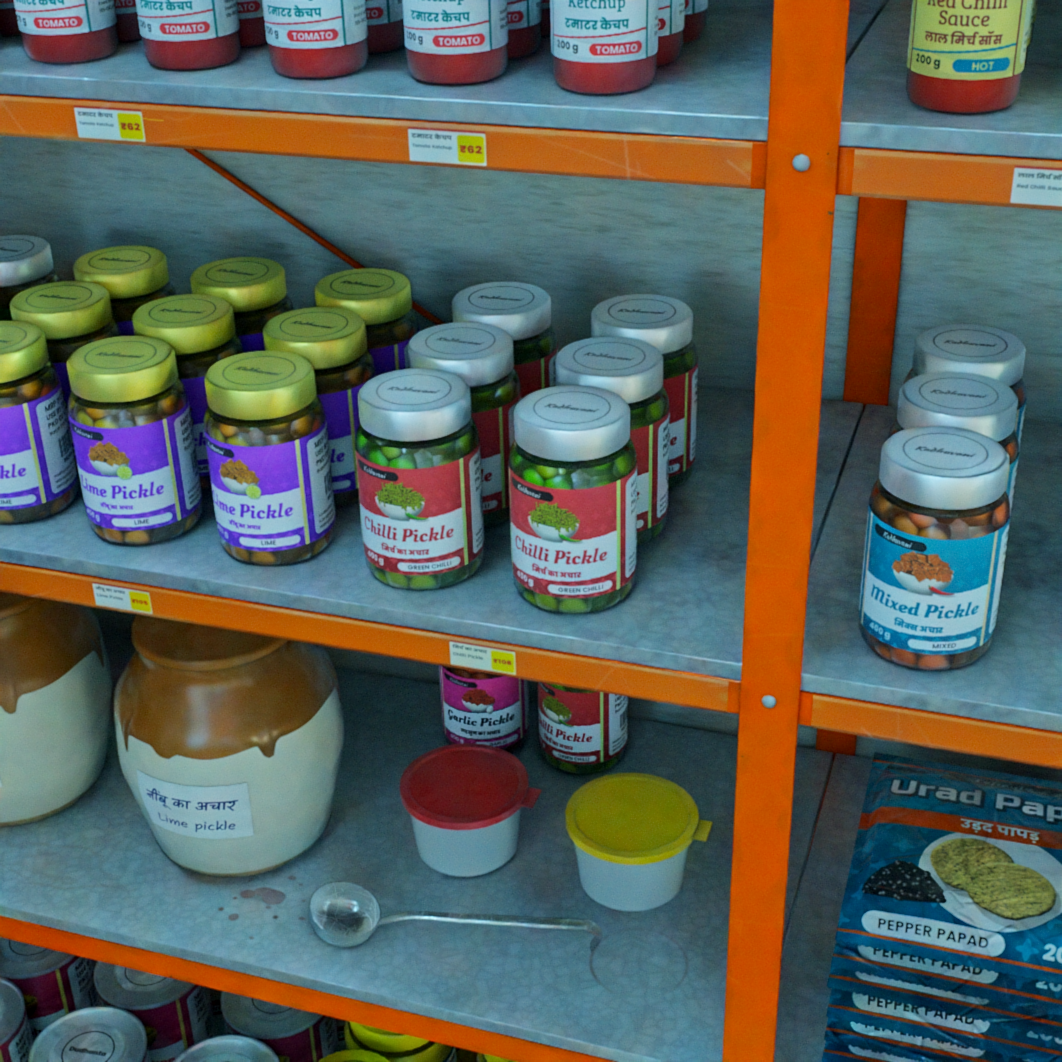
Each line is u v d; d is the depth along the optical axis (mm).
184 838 1248
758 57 885
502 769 1293
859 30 941
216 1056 1427
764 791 961
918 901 1045
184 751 1195
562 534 947
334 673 1278
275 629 1028
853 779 1373
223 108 864
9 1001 1492
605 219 1247
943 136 750
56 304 1123
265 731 1203
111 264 1195
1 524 1102
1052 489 1108
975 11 739
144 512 1053
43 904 1260
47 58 909
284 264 1360
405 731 1451
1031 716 882
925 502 866
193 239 1377
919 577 884
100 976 1518
